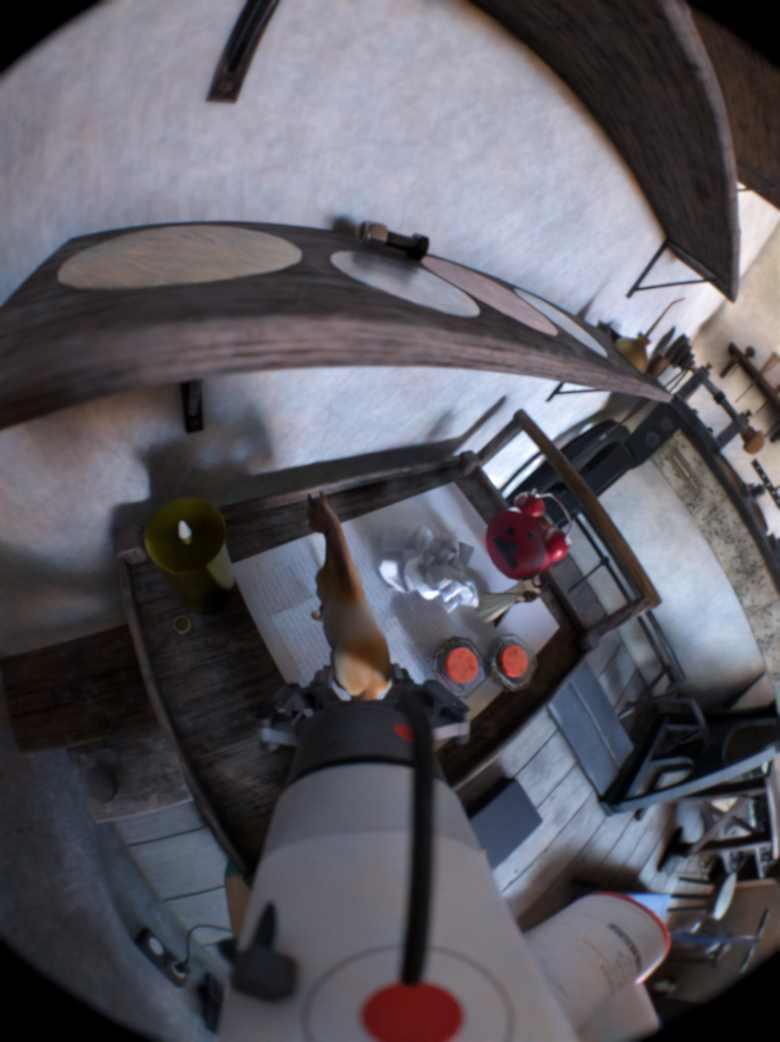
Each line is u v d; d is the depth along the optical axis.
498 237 0.282
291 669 0.327
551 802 0.878
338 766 0.103
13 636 0.340
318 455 0.483
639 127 0.106
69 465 0.240
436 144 0.165
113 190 0.092
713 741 0.719
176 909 0.300
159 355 0.073
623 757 0.979
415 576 0.397
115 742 0.464
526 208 0.252
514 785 0.827
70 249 0.086
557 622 0.495
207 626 0.317
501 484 1.113
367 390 0.418
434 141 0.162
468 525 0.547
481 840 0.679
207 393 0.293
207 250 0.111
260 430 0.379
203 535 0.253
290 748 0.275
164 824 0.489
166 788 0.457
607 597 1.572
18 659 0.323
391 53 0.075
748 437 0.594
